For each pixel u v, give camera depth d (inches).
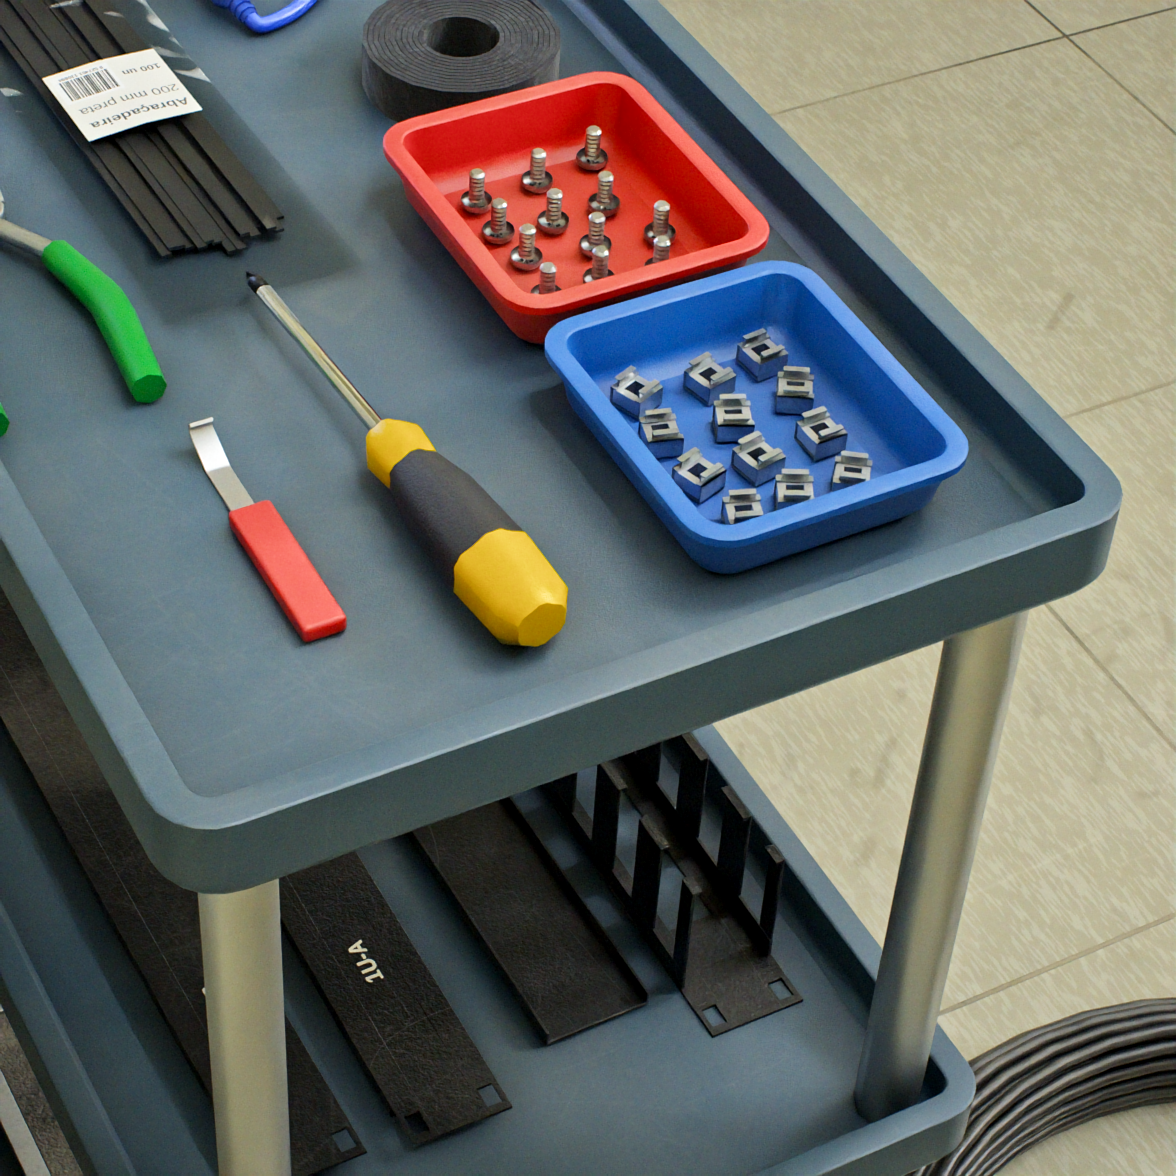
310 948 46.69
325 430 37.30
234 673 34.10
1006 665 37.85
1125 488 85.96
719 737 49.76
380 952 46.71
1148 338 91.19
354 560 35.58
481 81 41.81
